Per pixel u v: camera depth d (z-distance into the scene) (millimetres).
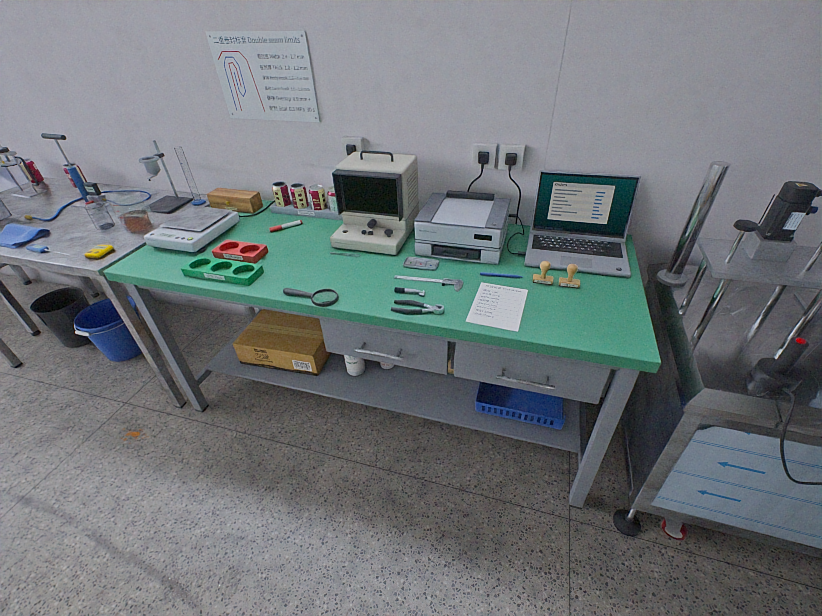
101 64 1812
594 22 1244
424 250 1477
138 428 1925
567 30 1274
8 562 1494
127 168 2120
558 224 1527
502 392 1771
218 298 1392
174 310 2643
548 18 1269
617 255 1414
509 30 1314
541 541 1470
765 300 1344
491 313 1213
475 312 1220
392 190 1468
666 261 1602
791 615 1289
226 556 1472
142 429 1919
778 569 1385
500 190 1623
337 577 1404
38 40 1834
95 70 1838
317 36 1488
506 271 1391
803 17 1122
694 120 1315
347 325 1351
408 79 1483
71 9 1705
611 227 1480
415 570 1411
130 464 1778
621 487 1615
